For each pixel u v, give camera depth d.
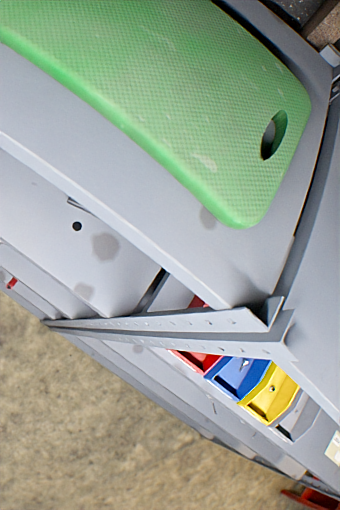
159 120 0.334
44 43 0.349
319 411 0.646
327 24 0.368
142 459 1.938
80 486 1.911
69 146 0.358
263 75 0.351
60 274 0.787
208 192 0.324
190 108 0.338
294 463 1.040
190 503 1.863
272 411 0.698
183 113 0.337
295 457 0.692
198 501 1.863
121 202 0.348
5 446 1.962
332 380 0.311
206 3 0.370
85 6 0.361
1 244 1.205
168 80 0.344
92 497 1.894
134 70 0.345
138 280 0.785
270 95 0.346
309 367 0.315
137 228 0.343
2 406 2.008
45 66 0.358
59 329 1.729
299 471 1.030
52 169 0.357
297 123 0.340
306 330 0.323
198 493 1.876
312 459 0.687
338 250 0.340
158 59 0.349
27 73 0.373
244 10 0.407
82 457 1.947
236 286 0.333
